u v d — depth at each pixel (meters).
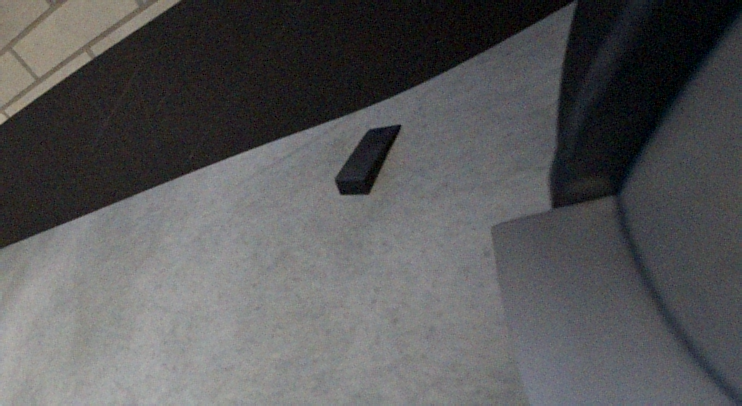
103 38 0.646
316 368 0.490
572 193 0.410
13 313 1.023
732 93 0.297
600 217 0.405
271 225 0.637
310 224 0.592
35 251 1.108
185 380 0.600
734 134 0.288
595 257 0.391
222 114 0.706
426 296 0.446
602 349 0.360
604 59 0.355
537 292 0.394
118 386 0.678
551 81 0.495
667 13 0.326
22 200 1.043
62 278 0.954
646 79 0.349
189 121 0.735
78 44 0.665
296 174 0.653
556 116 0.472
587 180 0.401
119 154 0.840
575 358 0.363
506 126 0.490
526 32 0.542
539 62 0.513
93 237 0.952
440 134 0.528
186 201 0.797
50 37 0.666
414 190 0.512
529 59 0.521
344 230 0.551
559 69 0.498
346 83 0.602
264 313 0.571
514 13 0.535
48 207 1.039
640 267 0.379
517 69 0.522
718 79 0.310
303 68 0.601
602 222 0.402
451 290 0.433
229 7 0.559
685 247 0.316
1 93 0.788
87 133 0.817
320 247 0.564
